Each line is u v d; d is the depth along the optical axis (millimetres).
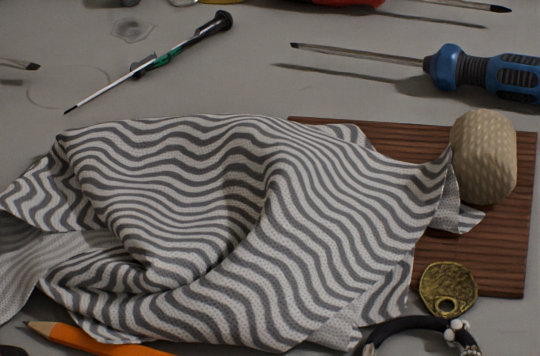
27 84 897
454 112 825
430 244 703
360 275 670
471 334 645
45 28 970
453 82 834
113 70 904
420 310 663
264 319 637
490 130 718
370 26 933
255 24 948
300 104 846
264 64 895
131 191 728
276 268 654
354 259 678
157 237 675
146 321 647
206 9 975
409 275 671
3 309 684
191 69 897
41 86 893
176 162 756
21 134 840
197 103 857
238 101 855
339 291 657
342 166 731
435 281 672
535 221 720
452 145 727
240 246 657
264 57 904
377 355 637
